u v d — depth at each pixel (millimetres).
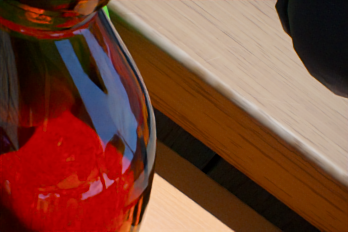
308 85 402
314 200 386
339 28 104
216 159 437
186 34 383
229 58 386
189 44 379
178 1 395
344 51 105
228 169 423
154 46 374
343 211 383
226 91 374
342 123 397
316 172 377
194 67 374
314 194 384
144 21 375
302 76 404
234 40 396
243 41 399
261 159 385
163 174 395
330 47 106
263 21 417
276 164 383
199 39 385
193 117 387
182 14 390
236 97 374
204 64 376
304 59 111
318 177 378
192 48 379
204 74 374
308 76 406
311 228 423
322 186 380
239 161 391
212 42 388
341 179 375
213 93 375
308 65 111
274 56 403
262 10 422
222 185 431
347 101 409
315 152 375
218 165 425
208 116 384
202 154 424
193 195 396
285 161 380
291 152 376
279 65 401
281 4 120
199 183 402
